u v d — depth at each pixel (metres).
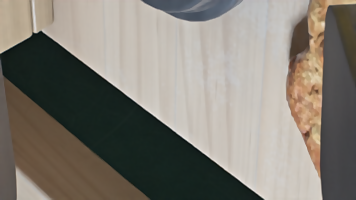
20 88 0.549
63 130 0.486
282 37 0.285
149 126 0.524
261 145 0.310
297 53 0.282
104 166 0.464
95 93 0.547
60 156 0.470
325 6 0.256
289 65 0.276
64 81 0.555
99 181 0.456
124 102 0.541
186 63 0.327
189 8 0.291
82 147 0.475
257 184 0.319
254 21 0.292
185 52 0.325
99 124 0.524
